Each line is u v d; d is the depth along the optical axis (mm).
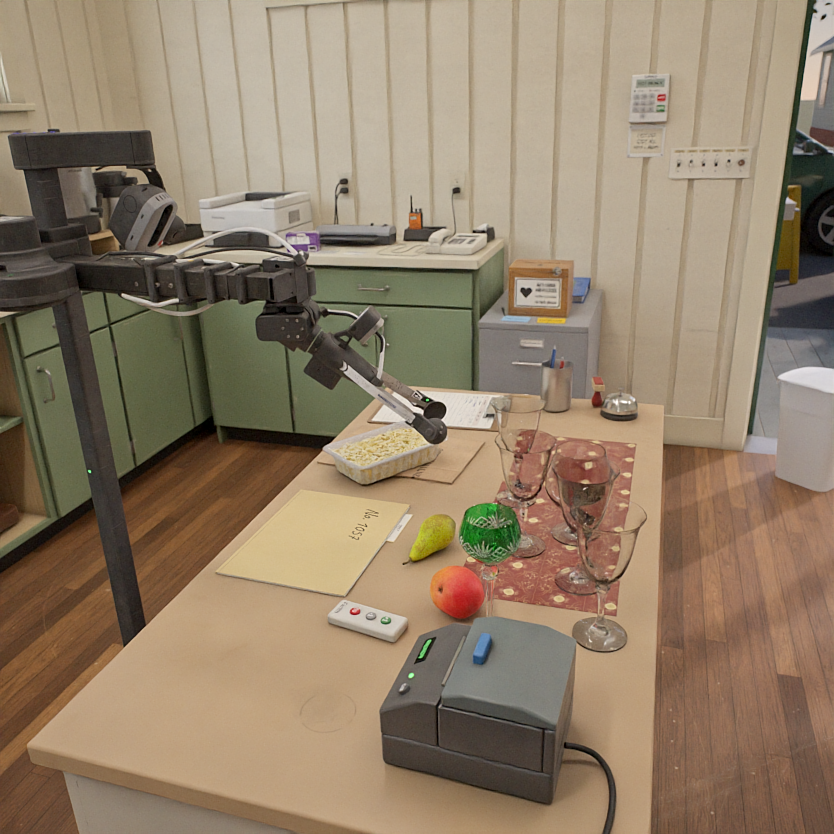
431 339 3063
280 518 1373
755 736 1849
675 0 2834
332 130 3391
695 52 2875
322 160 3455
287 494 1468
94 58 3533
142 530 2868
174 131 3619
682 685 2018
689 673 2060
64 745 894
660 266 3189
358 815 792
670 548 2640
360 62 3250
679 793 1703
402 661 1012
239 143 3543
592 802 798
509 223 3312
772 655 2116
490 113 3169
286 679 987
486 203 3307
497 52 3077
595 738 879
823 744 1820
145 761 868
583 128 3085
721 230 3070
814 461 2956
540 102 3097
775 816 1641
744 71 2850
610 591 1142
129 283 1120
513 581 1173
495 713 771
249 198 3495
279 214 3203
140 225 1200
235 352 3360
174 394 3347
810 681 2017
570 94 3054
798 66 2929
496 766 796
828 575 2462
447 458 1587
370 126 3335
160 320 3208
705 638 2192
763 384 4131
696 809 1663
